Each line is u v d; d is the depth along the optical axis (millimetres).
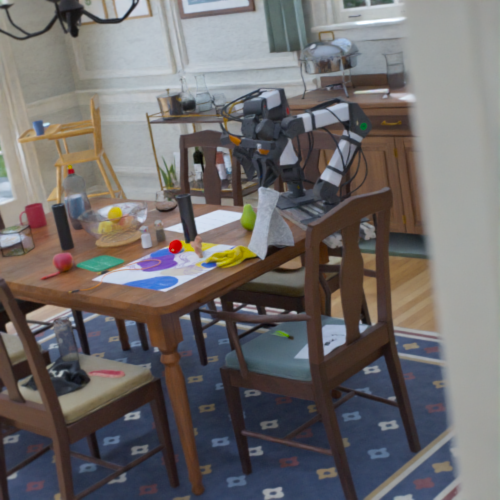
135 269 3555
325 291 3631
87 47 7604
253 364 3343
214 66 6746
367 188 5555
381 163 5433
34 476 3807
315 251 3002
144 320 3336
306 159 3962
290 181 3931
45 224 4448
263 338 3514
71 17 3695
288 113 3776
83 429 3231
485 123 219
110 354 4894
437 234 237
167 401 4257
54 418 3144
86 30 7546
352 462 3508
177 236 3899
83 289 3419
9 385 3254
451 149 226
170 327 3273
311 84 6216
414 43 224
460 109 221
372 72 5907
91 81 7706
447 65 220
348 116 3468
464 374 245
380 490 3303
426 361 4205
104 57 7508
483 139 220
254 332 4853
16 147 7562
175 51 6972
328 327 3506
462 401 248
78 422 3215
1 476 3453
